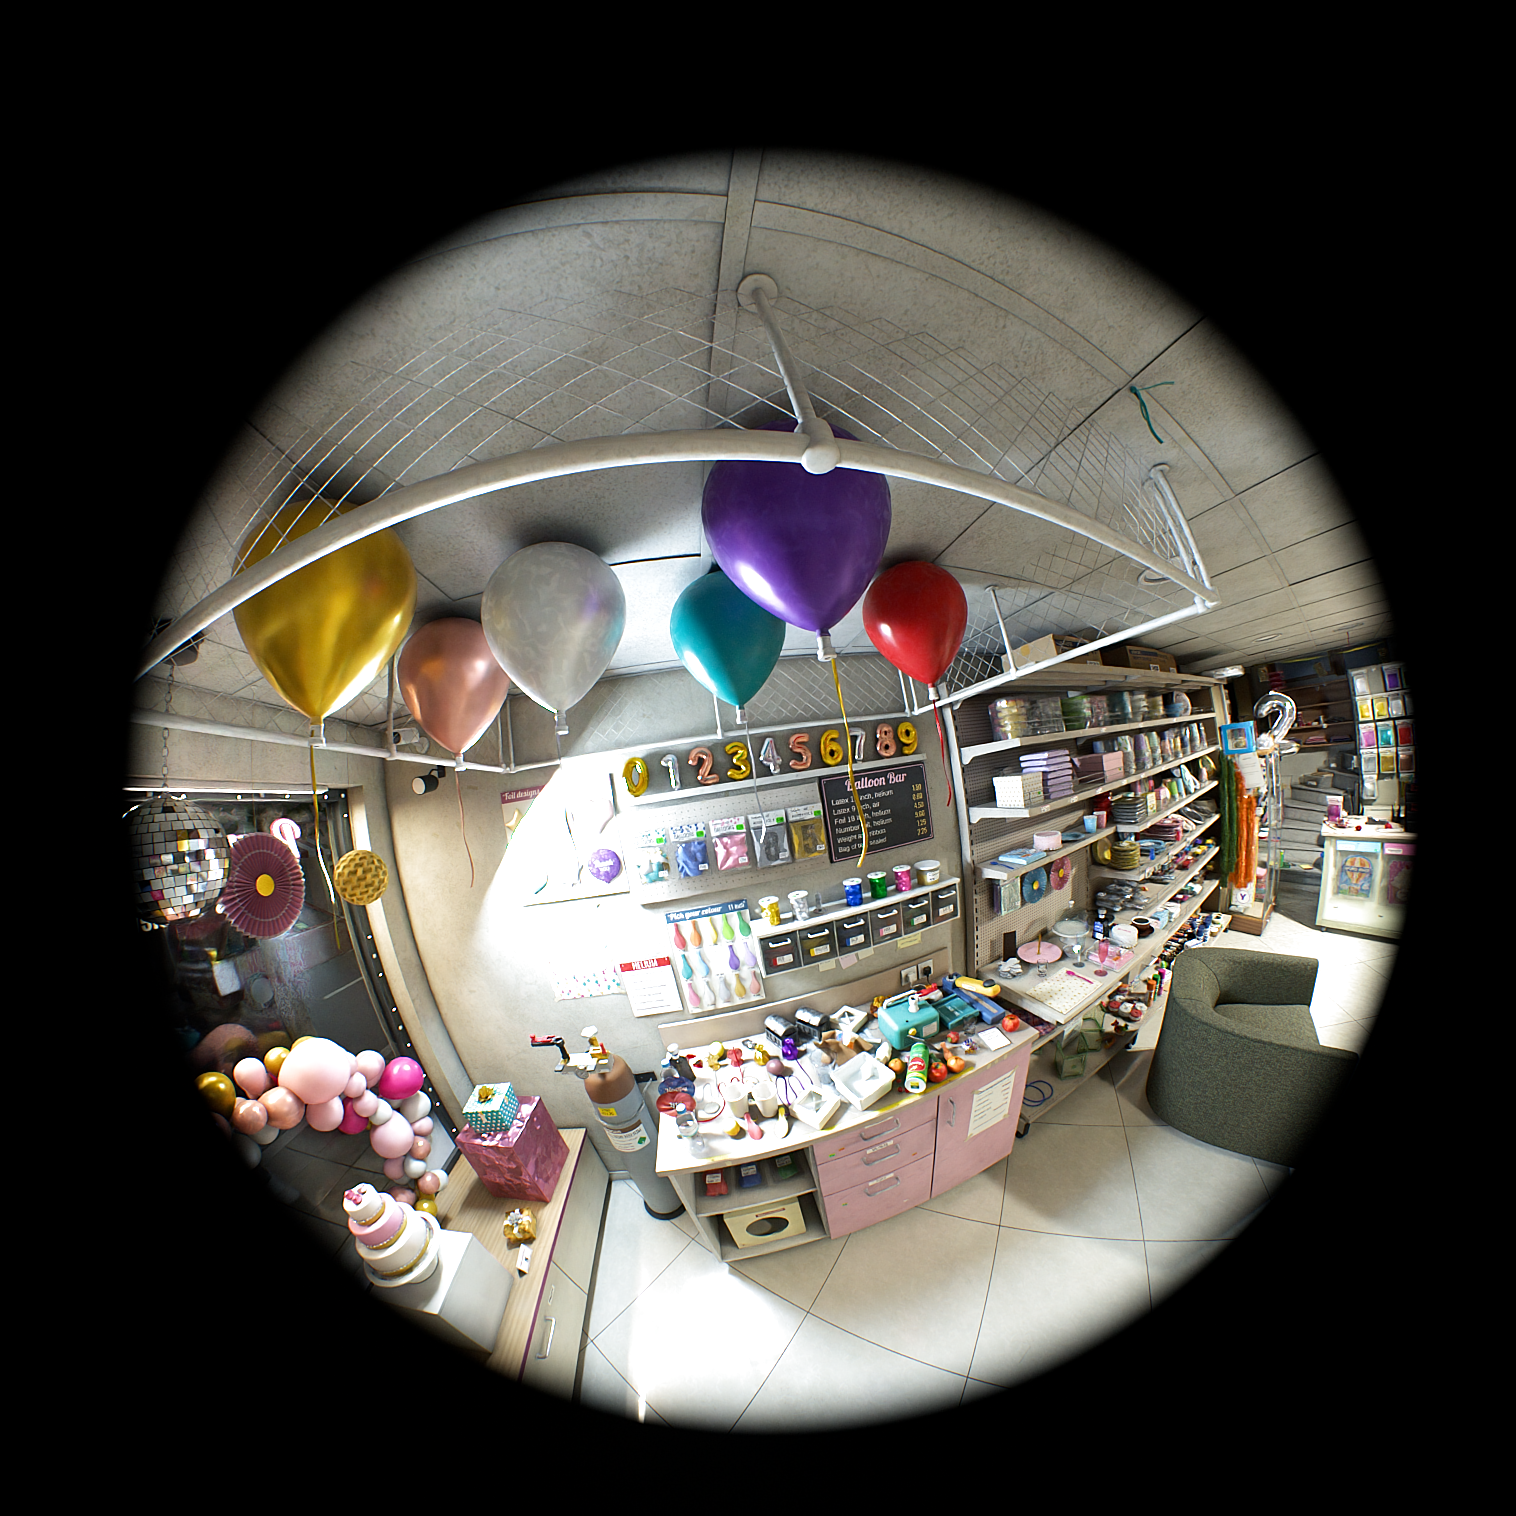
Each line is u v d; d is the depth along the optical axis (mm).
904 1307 508
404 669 505
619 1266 718
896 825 1482
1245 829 1545
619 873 1262
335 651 249
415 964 1031
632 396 285
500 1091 907
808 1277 691
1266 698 1584
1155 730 1944
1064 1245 524
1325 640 963
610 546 573
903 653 774
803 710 1424
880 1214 848
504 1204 691
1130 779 1333
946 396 310
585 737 1226
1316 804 1596
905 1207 871
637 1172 990
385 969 922
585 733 1255
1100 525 234
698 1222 735
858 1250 778
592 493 431
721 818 1334
